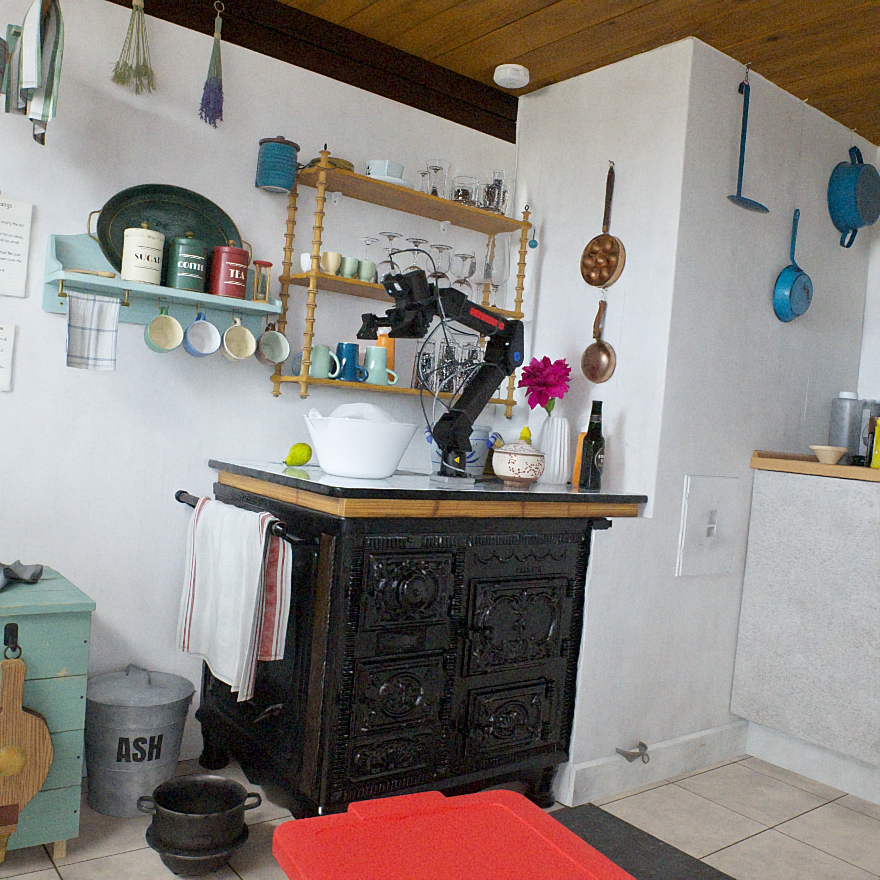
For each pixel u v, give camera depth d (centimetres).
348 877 87.7
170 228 202.8
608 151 239.4
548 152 258.8
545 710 204.1
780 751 246.0
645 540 220.1
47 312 188.6
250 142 215.1
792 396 258.9
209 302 198.1
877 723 214.9
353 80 233.1
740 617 249.0
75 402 193.8
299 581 177.6
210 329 202.9
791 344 256.4
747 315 241.3
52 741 159.6
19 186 183.1
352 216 234.8
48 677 158.5
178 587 212.0
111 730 179.9
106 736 180.3
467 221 249.7
